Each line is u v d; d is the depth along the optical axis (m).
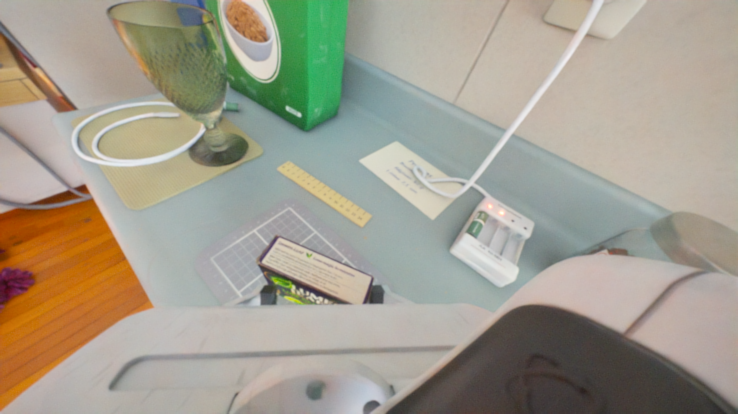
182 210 0.261
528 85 0.282
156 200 0.260
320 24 0.283
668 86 0.214
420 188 0.340
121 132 0.322
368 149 0.386
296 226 0.267
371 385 0.069
